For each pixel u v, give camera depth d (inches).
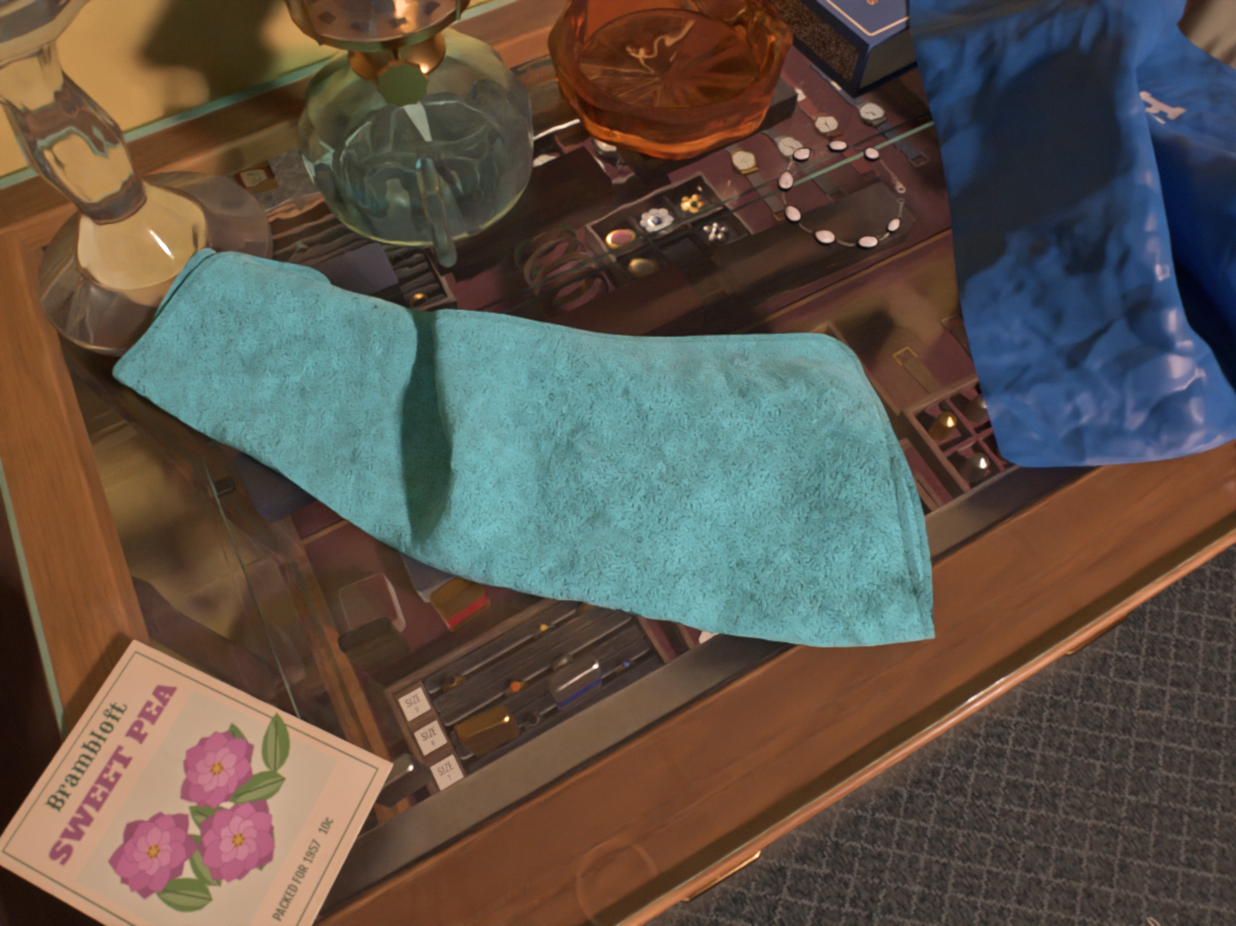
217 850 11.44
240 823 11.60
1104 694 48.75
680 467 13.46
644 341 15.04
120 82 17.52
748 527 13.21
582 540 12.99
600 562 12.78
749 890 44.37
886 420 13.59
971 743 47.61
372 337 14.54
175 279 14.91
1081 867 44.67
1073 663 49.59
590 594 12.67
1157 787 46.42
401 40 12.87
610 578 12.66
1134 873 44.50
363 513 13.46
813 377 14.16
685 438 13.76
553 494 13.44
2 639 18.04
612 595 12.61
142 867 11.35
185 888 11.23
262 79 19.02
